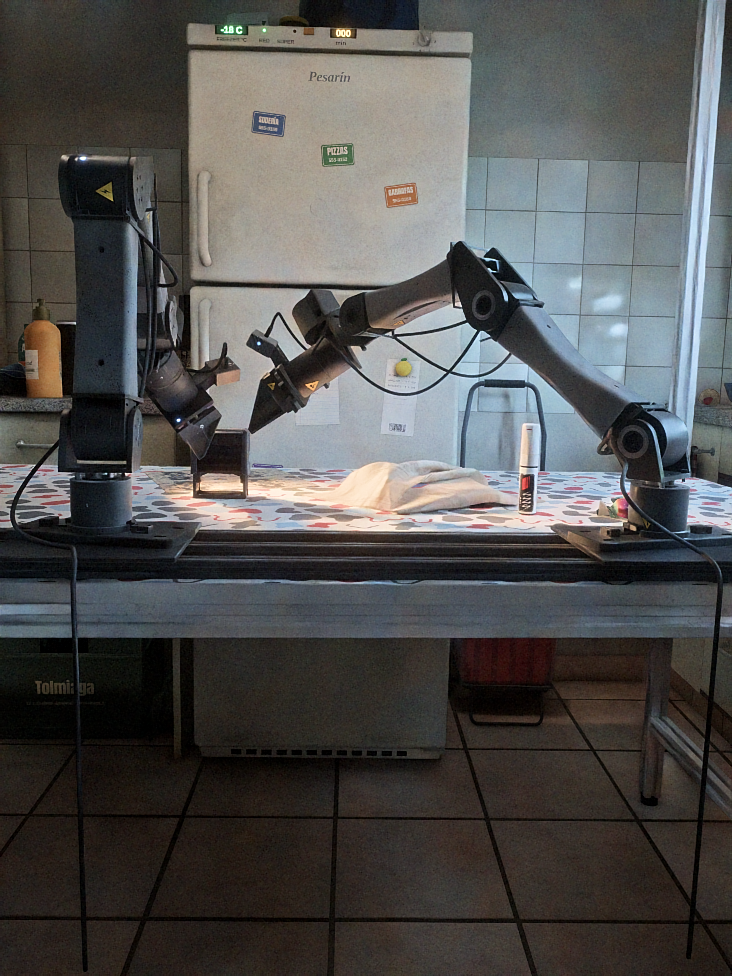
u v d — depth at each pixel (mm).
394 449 1854
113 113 2357
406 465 1341
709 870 1632
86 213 868
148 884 1551
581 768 2043
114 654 2116
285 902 1507
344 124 1750
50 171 2375
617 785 1964
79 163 851
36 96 2346
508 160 2395
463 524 1149
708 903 1530
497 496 1290
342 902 1511
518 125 2383
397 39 1725
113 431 858
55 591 802
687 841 1733
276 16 2327
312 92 1740
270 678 1927
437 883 1572
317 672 1927
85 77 2341
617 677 2625
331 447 1851
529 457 1218
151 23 2324
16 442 1898
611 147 2397
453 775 1994
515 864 1639
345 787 1926
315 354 1259
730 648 2100
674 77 2372
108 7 2315
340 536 967
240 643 1913
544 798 1895
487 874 1604
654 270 2449
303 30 1719
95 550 825
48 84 2342
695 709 2411
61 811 1797
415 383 1833
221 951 1377
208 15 2324
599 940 1424
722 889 1573
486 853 1674
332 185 1768
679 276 1739
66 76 2340
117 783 1922
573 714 2366
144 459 1912
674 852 1692
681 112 2387
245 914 1472
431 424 1847
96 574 815
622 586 838
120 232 861
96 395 858
